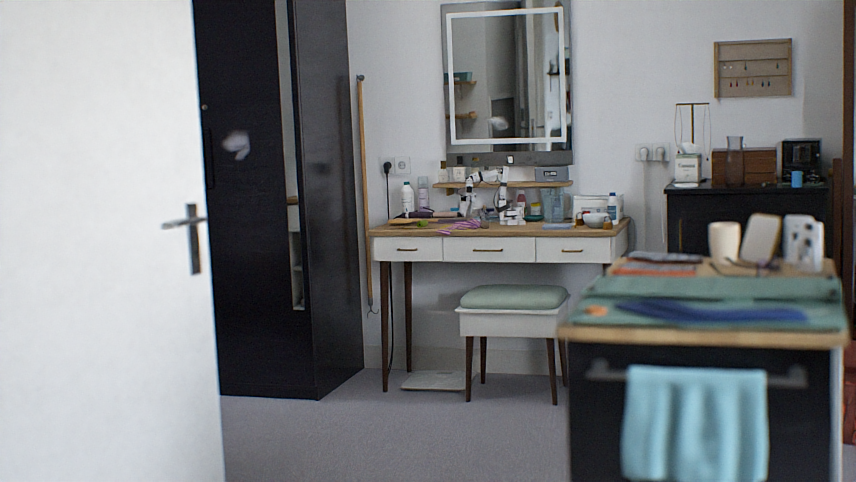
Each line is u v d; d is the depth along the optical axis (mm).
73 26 2813
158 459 3115
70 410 2853
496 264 5349
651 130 5044
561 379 5256
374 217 5498
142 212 3029
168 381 3135
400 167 5419
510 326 4839
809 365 2346
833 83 4790
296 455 4348
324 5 5122
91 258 2890
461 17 5186
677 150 5023
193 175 3184
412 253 4983
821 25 4771
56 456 2822
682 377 2347
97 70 2882
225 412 4957
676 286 2709
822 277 2907
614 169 5118
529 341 5355
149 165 3044
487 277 5371
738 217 4569
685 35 4941
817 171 4654
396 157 5407
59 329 2814
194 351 3215
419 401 4998
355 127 5459
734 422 2331
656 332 2402
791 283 2666
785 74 4829
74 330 2853
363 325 5598
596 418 2498
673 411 2365
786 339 2324
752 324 2355
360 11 5366
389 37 5342
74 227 2840
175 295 3144
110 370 2958
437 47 5280
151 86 3039
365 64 5397
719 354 2397
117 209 2956
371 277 5513
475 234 4872
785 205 4508
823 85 4803
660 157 5012
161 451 3123
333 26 5223
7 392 2693
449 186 5246
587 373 2415
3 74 2649
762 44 4839
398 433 4563
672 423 2369
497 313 4846
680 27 4942
